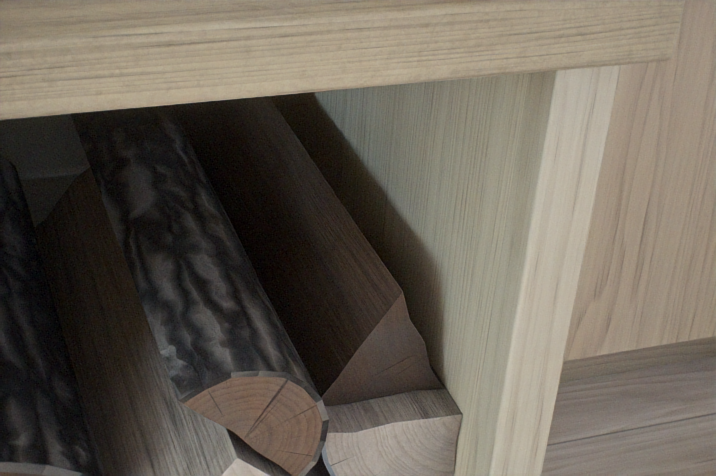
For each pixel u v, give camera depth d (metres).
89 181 0.870
